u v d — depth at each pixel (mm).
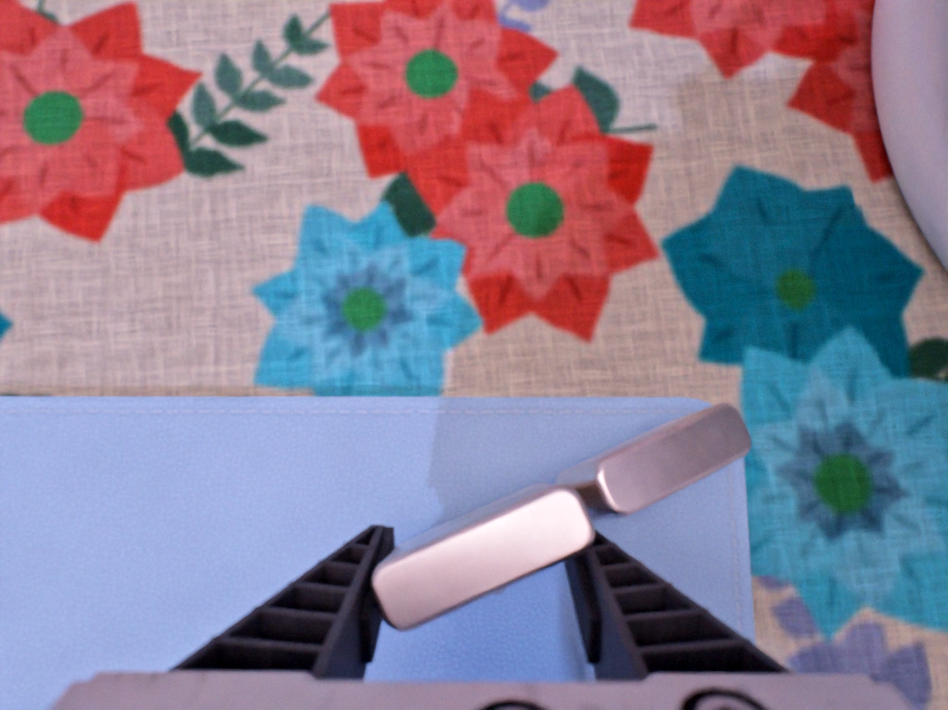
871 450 175
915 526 172
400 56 191
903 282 182
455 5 193
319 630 102
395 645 162
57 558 164
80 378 175
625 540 167
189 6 192
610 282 181
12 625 161
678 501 168
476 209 184
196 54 190
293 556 165
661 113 189
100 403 170
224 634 97
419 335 178
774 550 171
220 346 177
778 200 186
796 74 192
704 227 184
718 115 189
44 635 161
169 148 185
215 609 162
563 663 162
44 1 192
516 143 187
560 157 187
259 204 183
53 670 160
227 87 188
